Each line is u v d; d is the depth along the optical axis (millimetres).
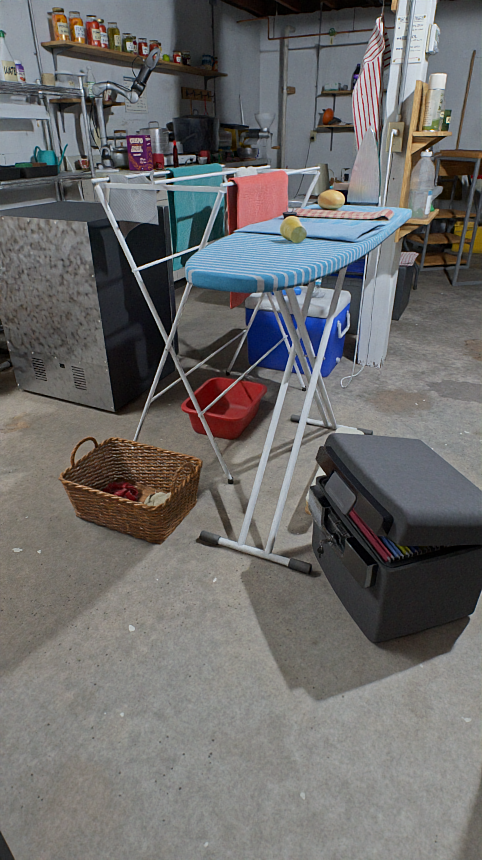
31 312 2256
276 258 1101
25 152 3237
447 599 1252
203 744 1070
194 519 1697
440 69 5208
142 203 1746
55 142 3436
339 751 1057
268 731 1093
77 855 906
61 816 958
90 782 1008
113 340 2200
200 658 1246
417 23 2056
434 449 2065
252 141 5069
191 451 2061
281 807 969
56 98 3371
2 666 1230
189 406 2175
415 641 1285
